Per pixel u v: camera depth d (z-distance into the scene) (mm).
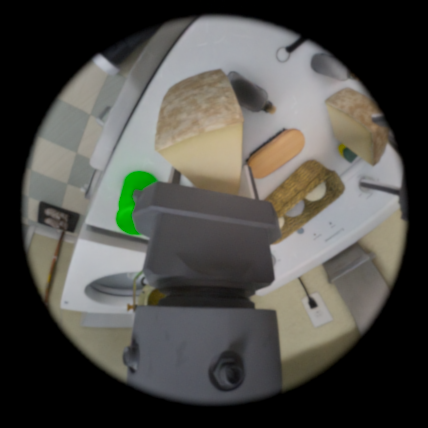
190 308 70
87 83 804
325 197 458
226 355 62
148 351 64
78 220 1485
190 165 144
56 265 1330
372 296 450
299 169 419
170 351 61
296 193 406
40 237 1352
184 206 113
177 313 69
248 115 304
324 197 459
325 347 544
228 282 88
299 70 260
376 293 443
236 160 145
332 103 295
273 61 244
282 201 432
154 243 97
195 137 119
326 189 458
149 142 296
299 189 403
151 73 309
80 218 1475
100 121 488
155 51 282
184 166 144
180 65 223
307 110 321
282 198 438
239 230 117
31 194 1148
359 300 476
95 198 348
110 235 487
